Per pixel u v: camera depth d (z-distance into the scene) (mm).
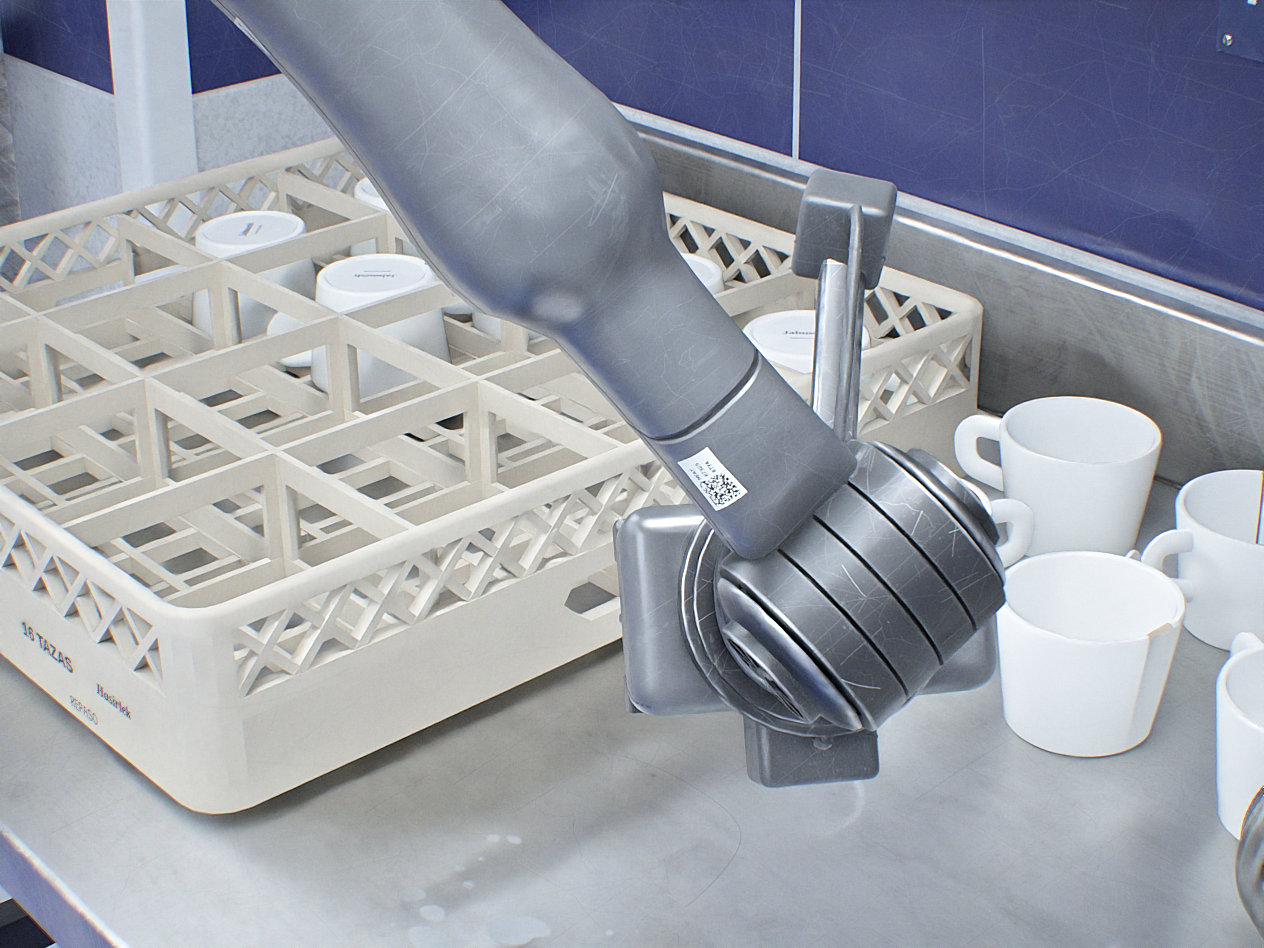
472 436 1061
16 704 949
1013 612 894
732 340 435
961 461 1099
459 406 1048
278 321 1228
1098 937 791
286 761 872
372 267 1227
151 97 1470
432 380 1081
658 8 1391
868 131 1280
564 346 438
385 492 1144
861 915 808
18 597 938
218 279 1217
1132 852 840
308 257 1256
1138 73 1113
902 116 1255
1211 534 958
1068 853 841
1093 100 1142
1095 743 899
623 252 419
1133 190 1140
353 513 940
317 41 403
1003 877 828
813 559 441
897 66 1246
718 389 432
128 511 932
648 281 426
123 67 1473
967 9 1191
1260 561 948
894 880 828
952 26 1203
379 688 895
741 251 1248
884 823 863
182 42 1472
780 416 437
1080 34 1135
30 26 1579
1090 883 822
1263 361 1071
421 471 1115
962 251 1211
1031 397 1204
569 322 426
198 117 1505
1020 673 900
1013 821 862
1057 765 899
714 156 1351
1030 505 1052
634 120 1444
